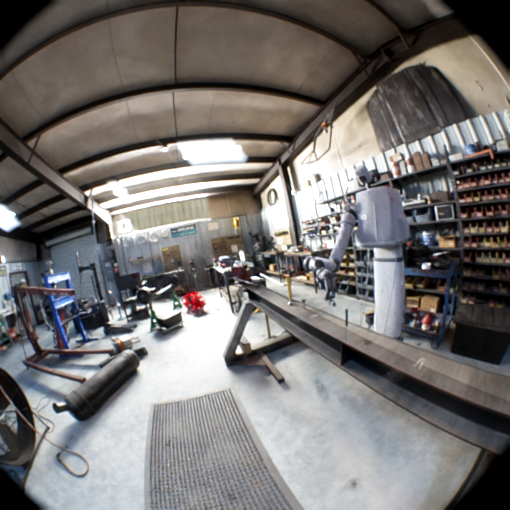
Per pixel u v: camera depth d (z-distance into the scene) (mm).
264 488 482
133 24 582
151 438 863
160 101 2112
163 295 5755
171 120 2661
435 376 273
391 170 1897
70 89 976
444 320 966
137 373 1796
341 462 538
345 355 686
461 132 769
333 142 3141
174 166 4247
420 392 329
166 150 3561
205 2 538
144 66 1314
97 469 389
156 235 6045
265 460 695
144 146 3037
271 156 5032
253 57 1613
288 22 969
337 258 1374
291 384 1431
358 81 1752
